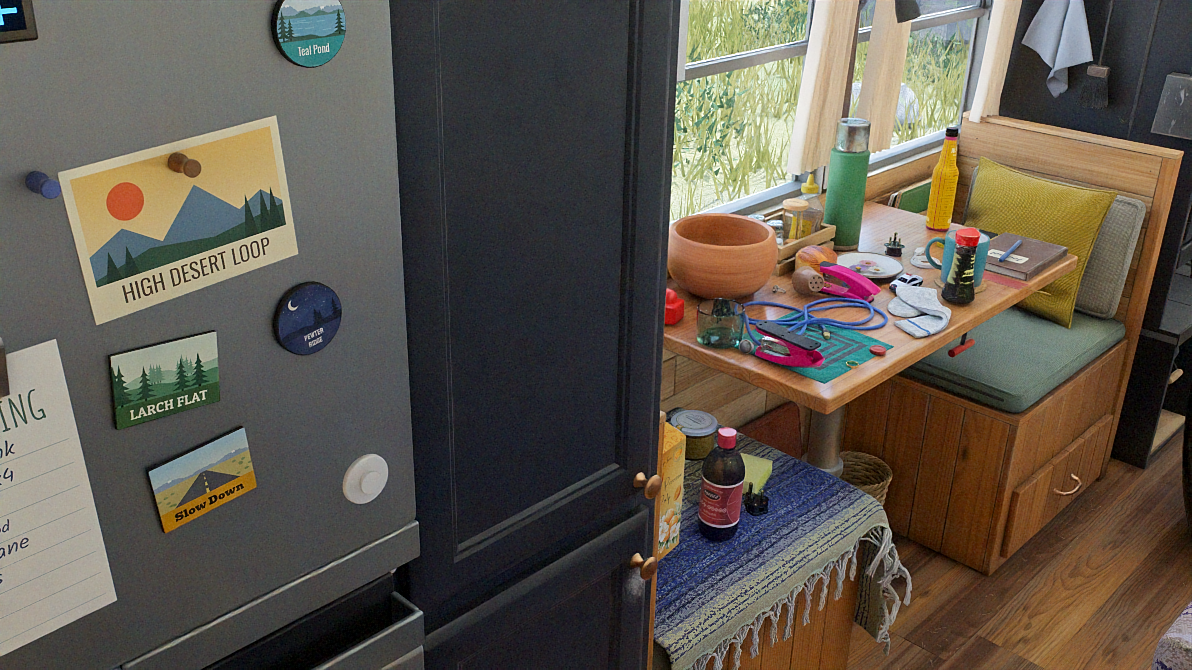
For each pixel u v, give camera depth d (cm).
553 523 128.1
